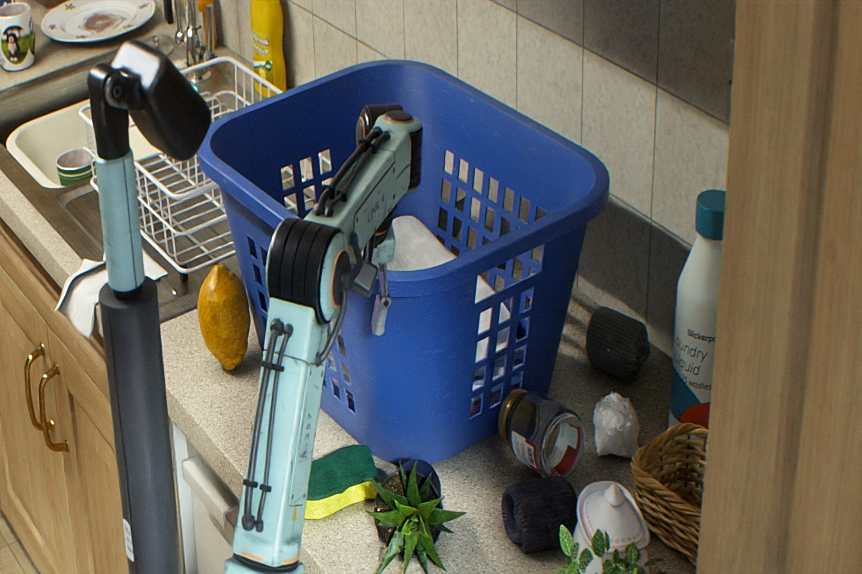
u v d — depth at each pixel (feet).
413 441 5.913
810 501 3.232
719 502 3.525
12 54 9.804
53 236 7.958
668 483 5.582
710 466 3.525
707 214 5.432
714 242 5.472
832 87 2.871
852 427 3.037
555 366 6.398
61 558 9.718
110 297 4.082
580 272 6.808
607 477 5.769
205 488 6.939
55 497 9.490
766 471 3.334
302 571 4.364
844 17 2.783
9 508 10.693
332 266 4.129
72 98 9.752
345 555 5.638
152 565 4.395
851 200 2.881
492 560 5.497
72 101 9.759
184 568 7.634
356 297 5.642
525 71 6.795
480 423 5.993
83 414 8.462
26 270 8.795
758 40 3.004
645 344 6.220
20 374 9.472
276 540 4.219
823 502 3.180
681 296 5.623
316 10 8.489
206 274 7.444
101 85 3.796
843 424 3.062
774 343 3.203
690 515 5.159
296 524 4.308
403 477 5.440
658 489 5.284
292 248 4.151
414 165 4.673
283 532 4.228
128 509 4.340
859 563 3.114
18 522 10.543
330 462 5.929
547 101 6.699
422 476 5.447
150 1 10.333
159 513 4.325
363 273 4.882
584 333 6.565
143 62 3.852
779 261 3.122
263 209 5.983
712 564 3.609
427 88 6.819
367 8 7.962
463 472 5.922
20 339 9.294
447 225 6.855
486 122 6.475
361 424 6.050
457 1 7.156
